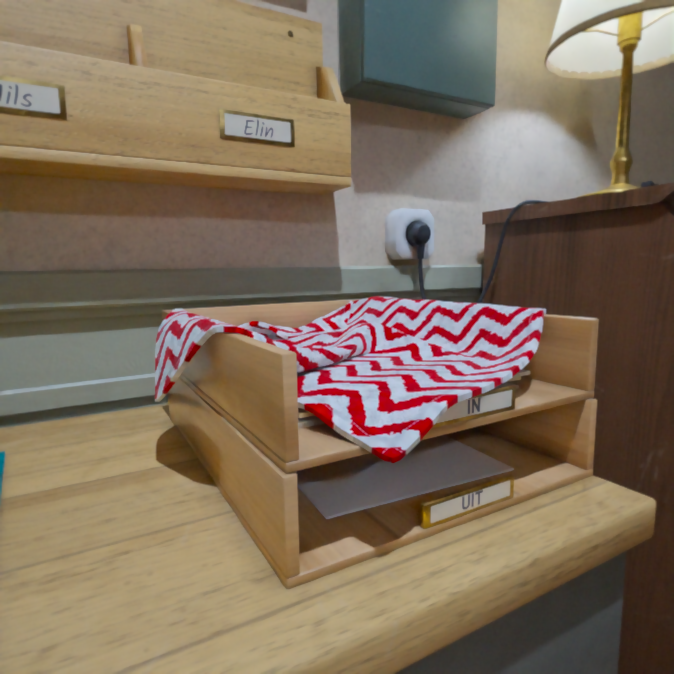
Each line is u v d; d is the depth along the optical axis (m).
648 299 0.600
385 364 0.372
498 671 0.279
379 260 0.760
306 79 0.653
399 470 0.364
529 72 0.877
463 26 0.698
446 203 0.815
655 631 0.627
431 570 0.255
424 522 0.284
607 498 0.330
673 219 0.568
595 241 0.654
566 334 0.370
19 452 0.437
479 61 0.720
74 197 0.544
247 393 0.279
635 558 0.642
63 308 0.540
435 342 0.458
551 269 0.718
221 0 0.587
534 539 0.282
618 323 0.636
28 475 0.386
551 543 0.278
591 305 0.667
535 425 0.400
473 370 0.346
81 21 0.518
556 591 0.299
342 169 0.614
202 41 0.581
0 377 0.529
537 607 0.291
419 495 0.327
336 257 0.721
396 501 0.320
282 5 0.637
